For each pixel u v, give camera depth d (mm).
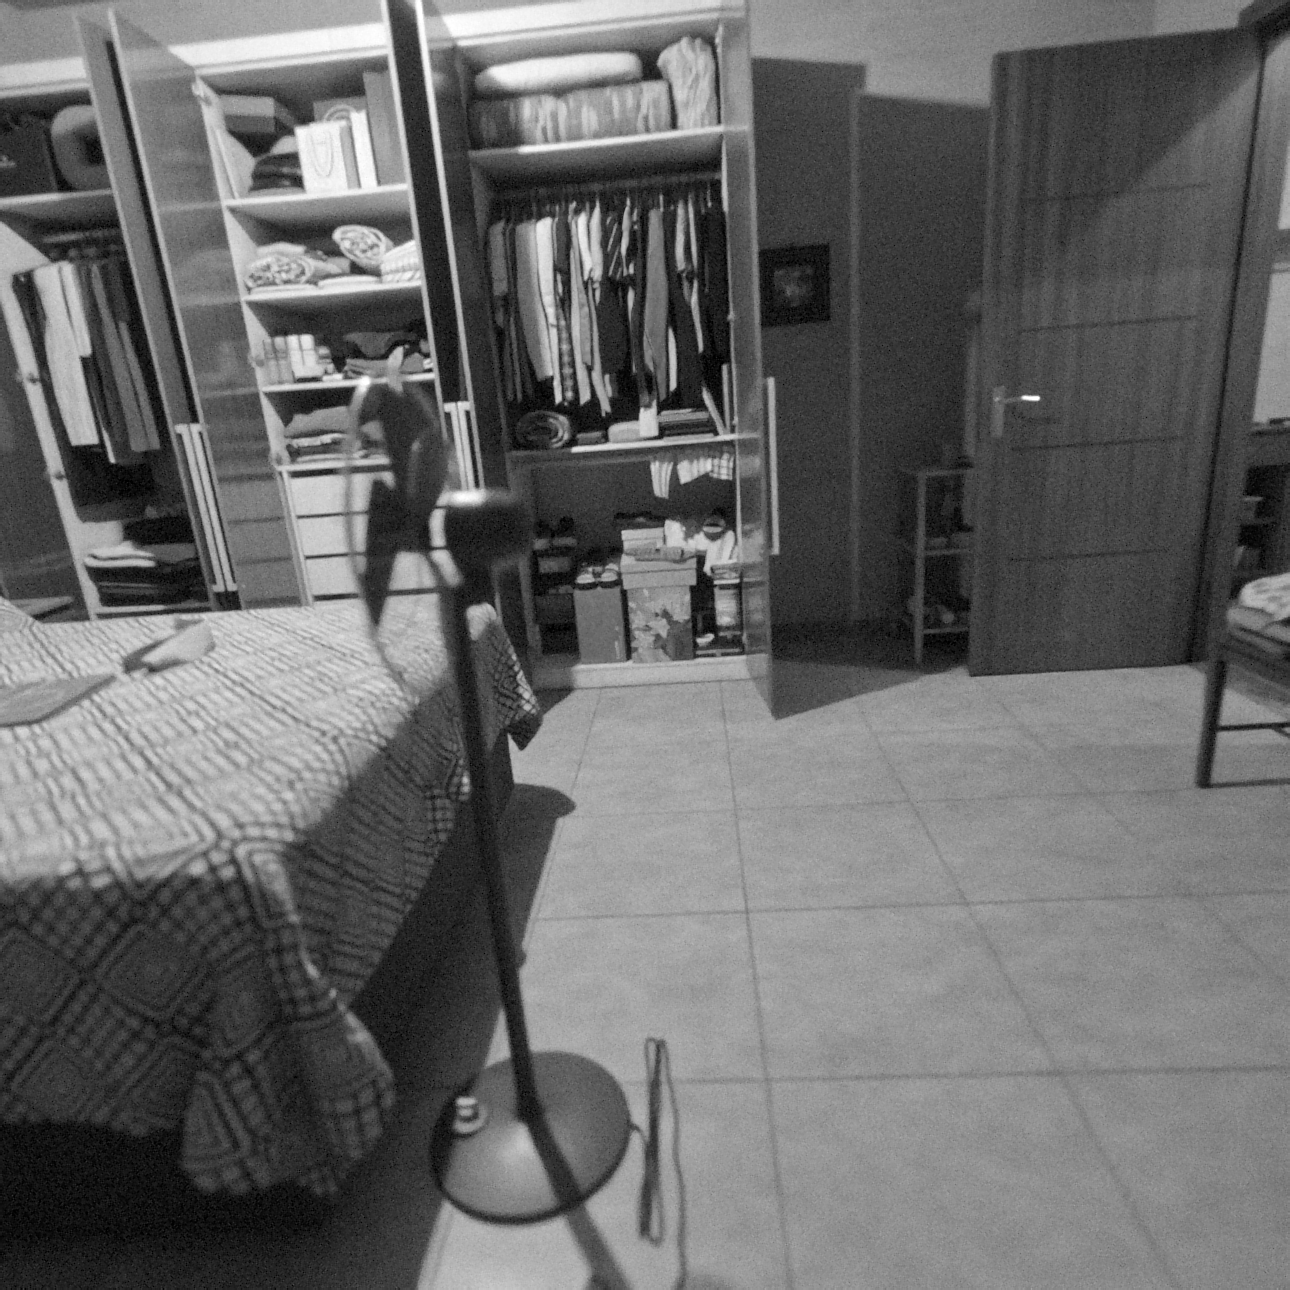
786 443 3676
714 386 3599
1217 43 2603
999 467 3011
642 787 2554
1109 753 2532
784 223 3418
